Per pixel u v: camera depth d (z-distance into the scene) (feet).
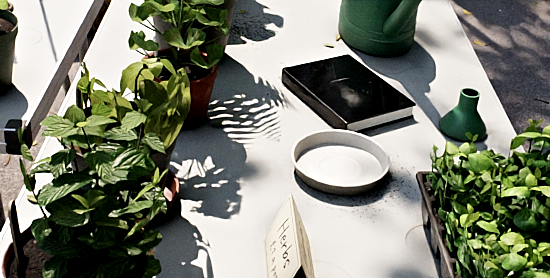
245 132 3.647
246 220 3.081
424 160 3.597
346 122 3.666
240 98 3.921
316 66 4.141
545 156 3.094
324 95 3.872
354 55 4.494
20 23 4.403
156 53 3.430
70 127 2.089
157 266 2.307
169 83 3.015
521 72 9.753
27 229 2.393
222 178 3.310
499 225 2.696
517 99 9.103
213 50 3.463
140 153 2.298
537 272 2.492
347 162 3.497
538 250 2.591
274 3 5.045
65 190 2.108
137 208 2.156
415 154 3.634
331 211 3.189
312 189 3.308
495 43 10.456
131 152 2.282
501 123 3.977
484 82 4.365
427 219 3.116
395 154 3.616
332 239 3.034
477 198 2.821
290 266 2.629
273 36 4.604
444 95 4.179
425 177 3.177
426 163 3.577
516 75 9.662
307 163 3.457
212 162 3.405
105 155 2.131
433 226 2.885
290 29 4.717
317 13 4.975
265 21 4.781
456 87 4.275
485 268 2.406
